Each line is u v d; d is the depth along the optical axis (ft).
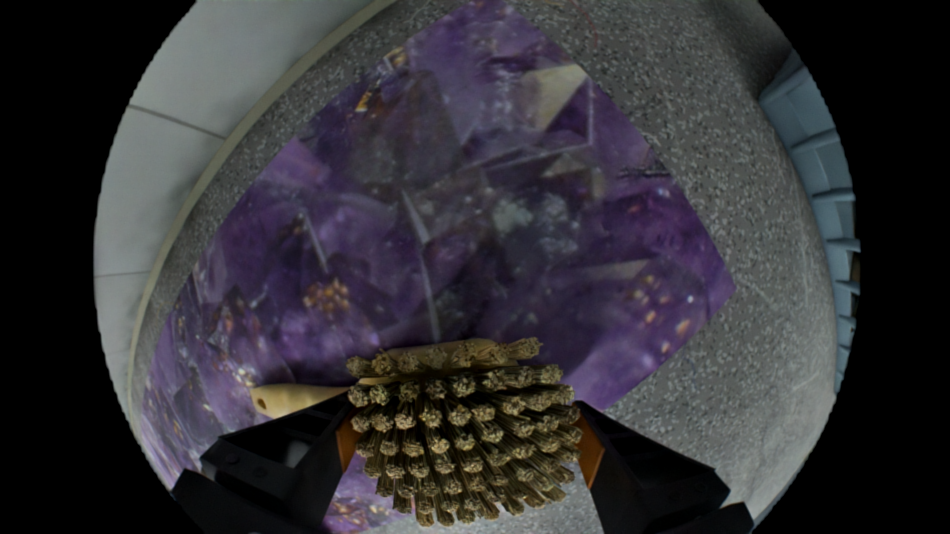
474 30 0.481
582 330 0.488
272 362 0.538
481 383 0.343
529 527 0.515
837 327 0.416
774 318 0.457
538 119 0.480
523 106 0.481
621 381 0.486
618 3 0.457
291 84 0.516
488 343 0.457
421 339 0.509
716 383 0.474
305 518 0.189
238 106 0.469
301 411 0.303
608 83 0.471
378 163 0.504
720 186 0.460
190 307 0.557
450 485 0.326
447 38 0.485
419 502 0.331
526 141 0.483
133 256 0.448
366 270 0.512
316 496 0.220
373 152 0.504
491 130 0.487
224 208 0.539
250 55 0.388
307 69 0.513
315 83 0.512
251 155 0.529
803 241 0.441
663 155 0.469
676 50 0.453
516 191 0.488
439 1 0.486
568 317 0.489
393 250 0.507
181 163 0.442
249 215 0.529
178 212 0.532
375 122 0.501
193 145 0.440
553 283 0.489
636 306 0.480
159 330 0.583
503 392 0.366
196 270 0.550
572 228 0.484
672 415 0.484
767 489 0.456
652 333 0.479
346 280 0.516
